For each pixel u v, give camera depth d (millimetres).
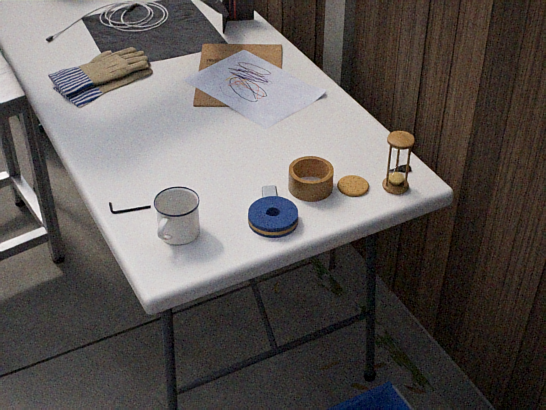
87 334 2457
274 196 1724
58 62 2185
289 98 2040
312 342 2434
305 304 2548
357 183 1784
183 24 2334
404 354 2398
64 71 2103
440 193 1774
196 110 2008
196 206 1615
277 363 2376
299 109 2008
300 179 1729
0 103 2243
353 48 2157
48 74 2099
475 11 1674
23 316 2509
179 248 1645
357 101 2224
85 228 2810
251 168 1837
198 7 2414
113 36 2286
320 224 1697
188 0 2446
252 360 2041
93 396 2287
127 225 1696
